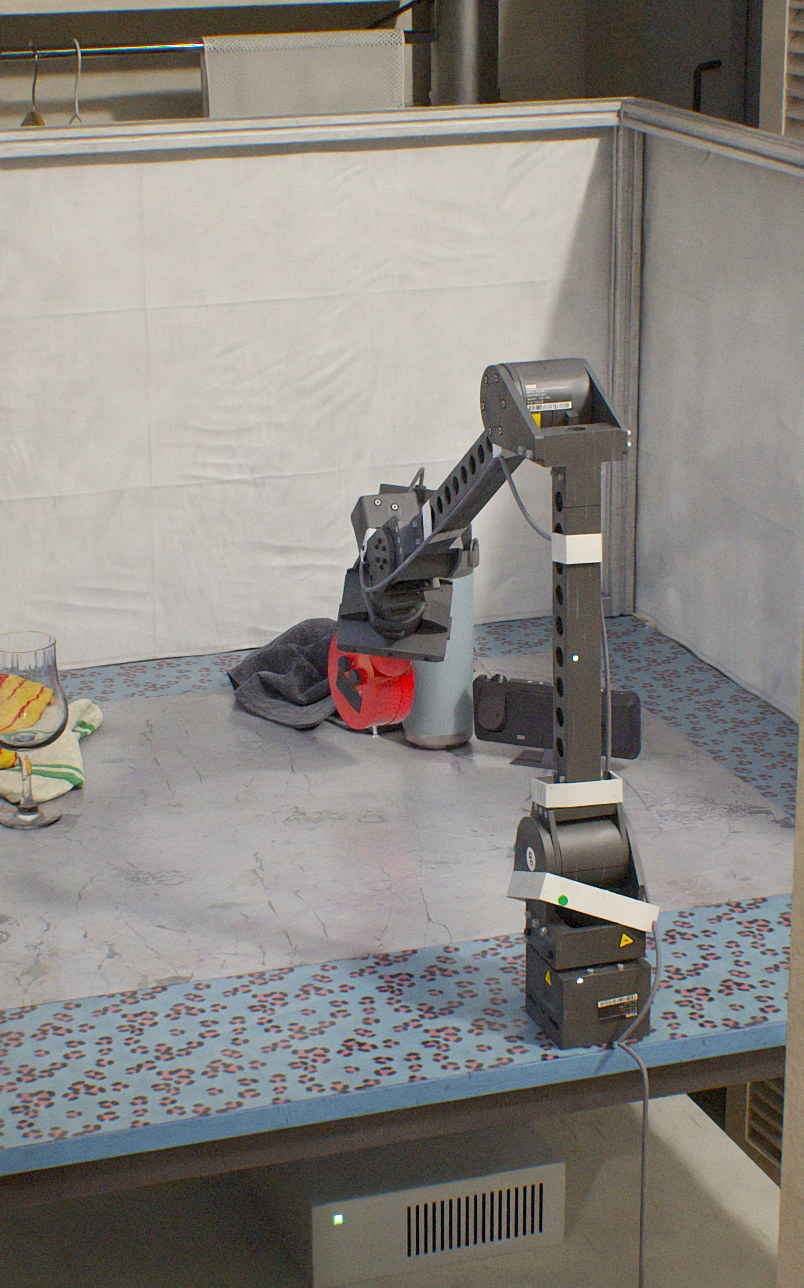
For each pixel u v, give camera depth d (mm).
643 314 3496
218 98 3910
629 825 2414
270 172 3319
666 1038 2422
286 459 3426
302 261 3360
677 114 3276
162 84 4159
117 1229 3261
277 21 4171
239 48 3905
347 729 3191
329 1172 3172
